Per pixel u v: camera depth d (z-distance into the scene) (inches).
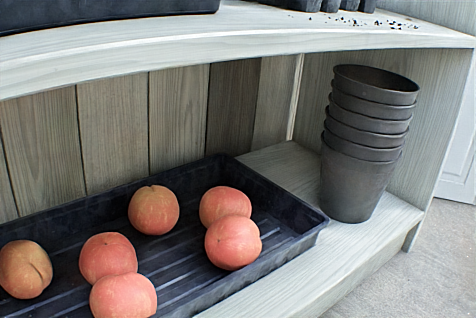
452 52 24.84
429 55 26.39
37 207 25.56
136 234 25.03
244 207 24.47
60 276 20.81
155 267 22.56
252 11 14.29
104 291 16.64
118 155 28.52
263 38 10.41
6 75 6.44
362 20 16.66
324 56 34.09
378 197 27.29
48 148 24.37
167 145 31.23
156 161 31.20
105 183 28.80
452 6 23.59
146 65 8.49
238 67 32.44
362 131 23.84
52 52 6.96
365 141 24.20
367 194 26.44
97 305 16.55
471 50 23.61
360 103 23.29
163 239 25.04
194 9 11.91
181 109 30.56
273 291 21.94
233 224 21.65
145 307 16.93
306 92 36.97
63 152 25.29
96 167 27.66
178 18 11.25
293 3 16.15
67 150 25.44
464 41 21.25
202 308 19.95
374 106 22.96
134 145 29.11
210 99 32.05
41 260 18.40
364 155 24.63
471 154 38.39
